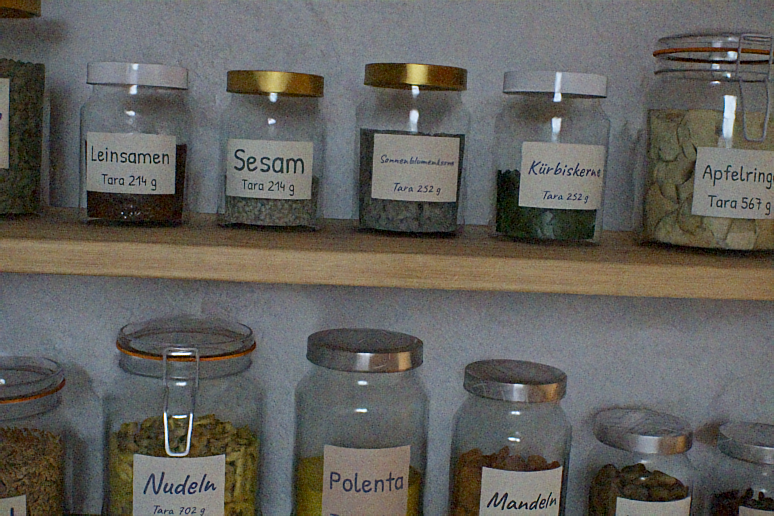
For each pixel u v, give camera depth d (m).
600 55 0.744
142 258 0.524
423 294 0.756
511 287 0.546
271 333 0.749
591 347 0.775
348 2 0.721
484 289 0.545
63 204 0.721
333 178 0.738
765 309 0.786
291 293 0.746
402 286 0.541
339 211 0.741
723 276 0.557
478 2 0.730
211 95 0.720
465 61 0.735
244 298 0.743
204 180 0.728
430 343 0.762
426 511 0.781
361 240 0.595
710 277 0.557
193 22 0.712
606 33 0.743
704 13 0.748
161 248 0.524
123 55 0.710
